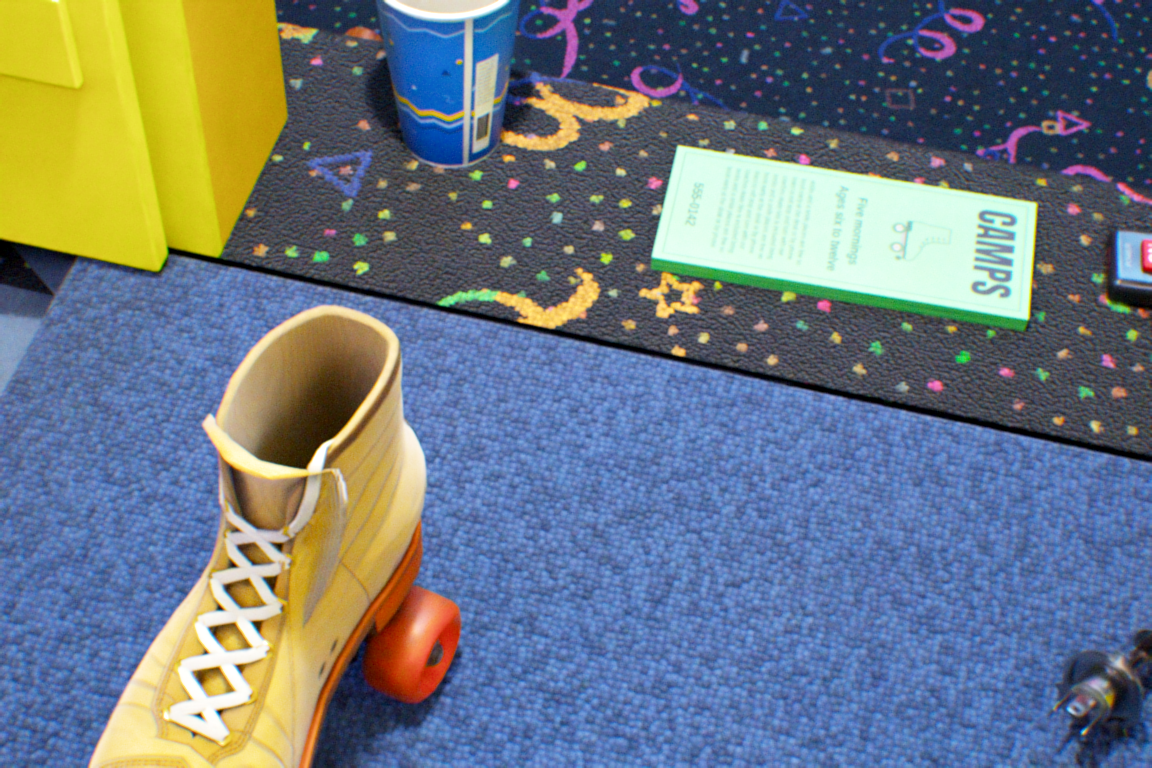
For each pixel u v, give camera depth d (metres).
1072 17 2.873
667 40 2.814
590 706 0.974
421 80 1.137
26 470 1.051
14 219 1.125
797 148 1.219
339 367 0.871
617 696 0.978
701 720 0.972
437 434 1.074
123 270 1.140
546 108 1.233
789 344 1.122
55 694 0.969
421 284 1.141
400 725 0.965
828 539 1.040
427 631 0.937
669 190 1.178
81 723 0.960
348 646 0.894
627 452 1.071
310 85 1.239
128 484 1.047
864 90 2.763
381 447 0.842
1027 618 1.014
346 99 1.233
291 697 0.843
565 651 0.993
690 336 1.123
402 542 0.885
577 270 1.151
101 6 0.976
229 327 1.116
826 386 1.104
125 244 1.117
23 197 1.107
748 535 1.040
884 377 1.109
